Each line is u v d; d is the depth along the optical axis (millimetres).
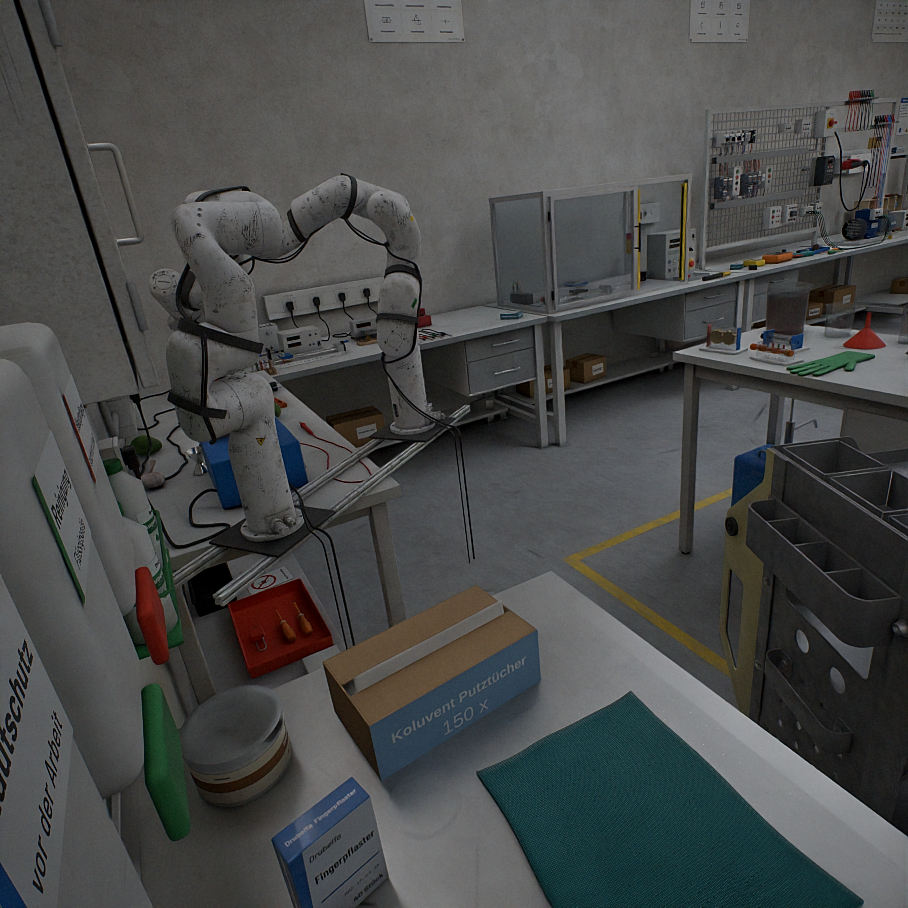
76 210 590
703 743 614
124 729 279
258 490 1141
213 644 1815
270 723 620
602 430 3873
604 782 582
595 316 4543
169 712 368
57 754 173
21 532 233
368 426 3562
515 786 587
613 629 787
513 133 3818
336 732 681
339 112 3313
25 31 803
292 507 1205
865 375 1736
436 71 3489
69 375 430
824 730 831
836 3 4758
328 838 466
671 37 4151
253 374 1116
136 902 206
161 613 488
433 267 3828
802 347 2044
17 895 125
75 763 187
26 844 136
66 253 596
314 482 1418
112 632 305
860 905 463
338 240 3508
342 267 3563
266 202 1031
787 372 1841
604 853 520
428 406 1872
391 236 1455
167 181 3035
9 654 160
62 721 186
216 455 1372
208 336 975
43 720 170
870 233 4760
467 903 499
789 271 4243
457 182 3740
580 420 4087
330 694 698
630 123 4197
